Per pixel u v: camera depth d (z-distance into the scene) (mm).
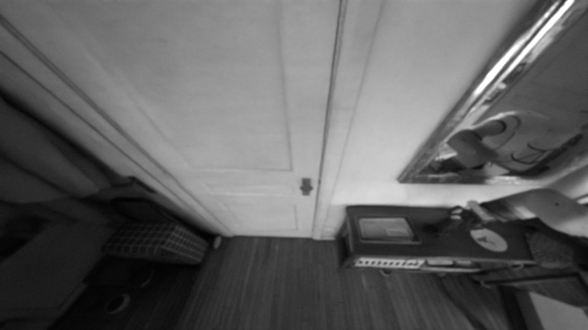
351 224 910
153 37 393
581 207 481
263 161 733
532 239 811
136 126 602
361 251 798
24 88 504
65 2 351
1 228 949
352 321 1121
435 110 505
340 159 675
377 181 810
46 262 1116
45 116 583
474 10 332
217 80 465
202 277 1350
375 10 327
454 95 467
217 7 347
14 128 512
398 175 765
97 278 1324
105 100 525
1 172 560
